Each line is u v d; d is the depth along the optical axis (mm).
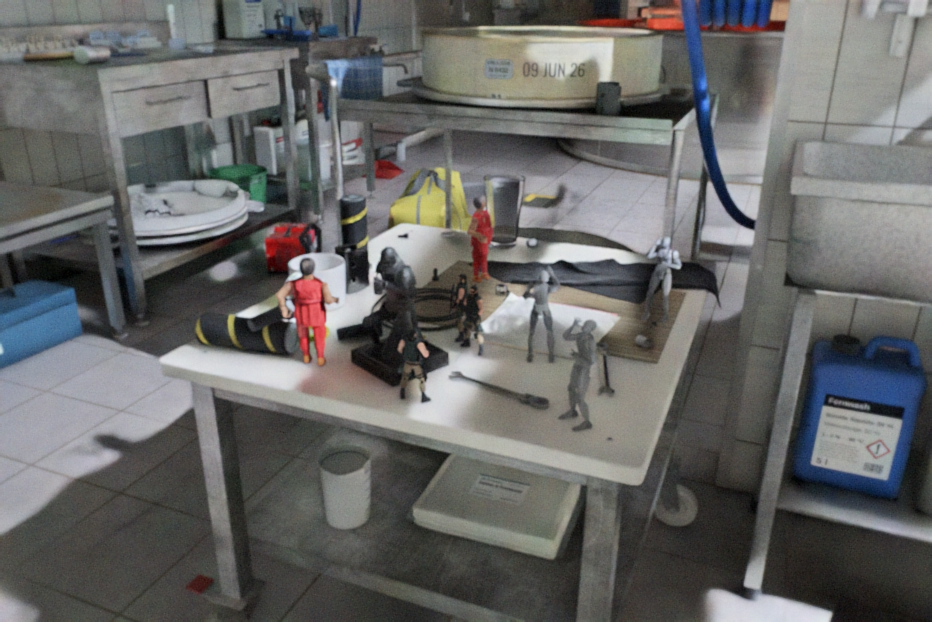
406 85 2038
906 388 1375
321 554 1260
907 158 1450
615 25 6633
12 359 2484
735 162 4862
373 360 1089
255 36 3870
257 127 4081
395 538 1298
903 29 1412
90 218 2478
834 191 1198
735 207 1718
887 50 1438
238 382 1085
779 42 4556
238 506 1265
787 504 1450
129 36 3225
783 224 1619
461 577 1212
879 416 1412
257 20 3869
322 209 4018
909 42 1420
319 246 3455
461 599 1168
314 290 1069
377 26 5282
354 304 1342
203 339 1163
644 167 5144
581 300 1361
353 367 1116
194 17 3695
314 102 3803
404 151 5378
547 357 1150
